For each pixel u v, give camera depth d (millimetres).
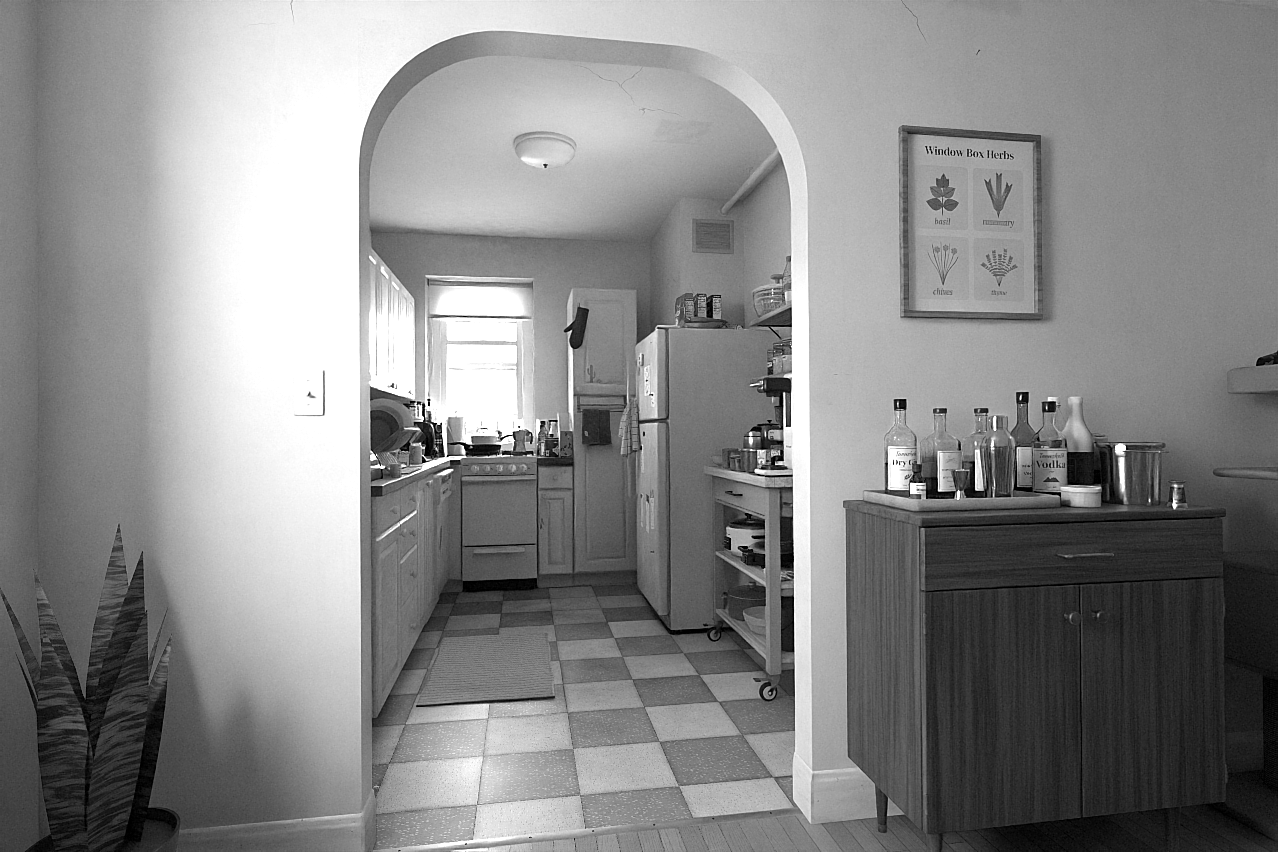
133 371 1630
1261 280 2151
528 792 2066
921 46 1968
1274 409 2156
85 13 1618
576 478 4753
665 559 3630
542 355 5328
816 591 1905
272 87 1684
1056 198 2035
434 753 2321
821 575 1908
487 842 1811
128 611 1310
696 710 2662
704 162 3852
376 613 2376
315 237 1698
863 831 1854
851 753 1881
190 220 1652
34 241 1589
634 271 5450
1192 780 1644
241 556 1666
